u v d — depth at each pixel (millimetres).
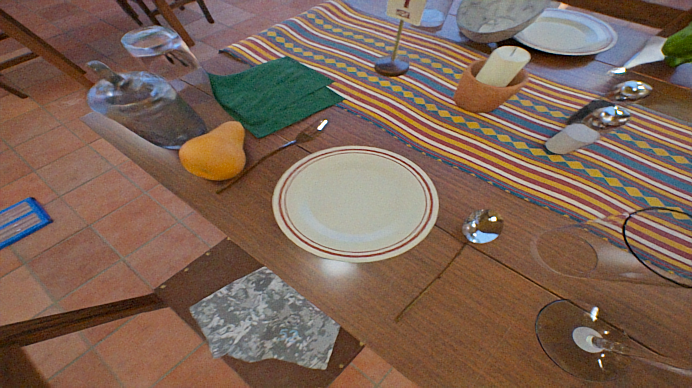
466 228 261
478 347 215
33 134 1275
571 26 443
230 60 410
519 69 283
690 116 344
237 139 285
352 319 225
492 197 285
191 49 1622
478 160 308
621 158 309
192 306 485
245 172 293
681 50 350
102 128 339
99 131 336
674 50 362
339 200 278
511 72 284
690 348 213
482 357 211
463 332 220
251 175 301
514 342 216
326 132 334
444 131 332
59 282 924
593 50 393
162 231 1019
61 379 782
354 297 234
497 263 249
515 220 271
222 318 473
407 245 242
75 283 922
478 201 282
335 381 777
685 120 341
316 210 272
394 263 249
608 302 231
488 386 202
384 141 326
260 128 334
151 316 868
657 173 298
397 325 223
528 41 408
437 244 259
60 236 1010
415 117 344
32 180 1141
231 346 441
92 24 1773
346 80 383
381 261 250
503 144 321
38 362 805
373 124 340
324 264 249
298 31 443
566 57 409
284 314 460
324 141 326
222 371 791
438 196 286
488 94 301
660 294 234
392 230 255
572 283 239
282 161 311
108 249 984
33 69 1530
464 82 312
